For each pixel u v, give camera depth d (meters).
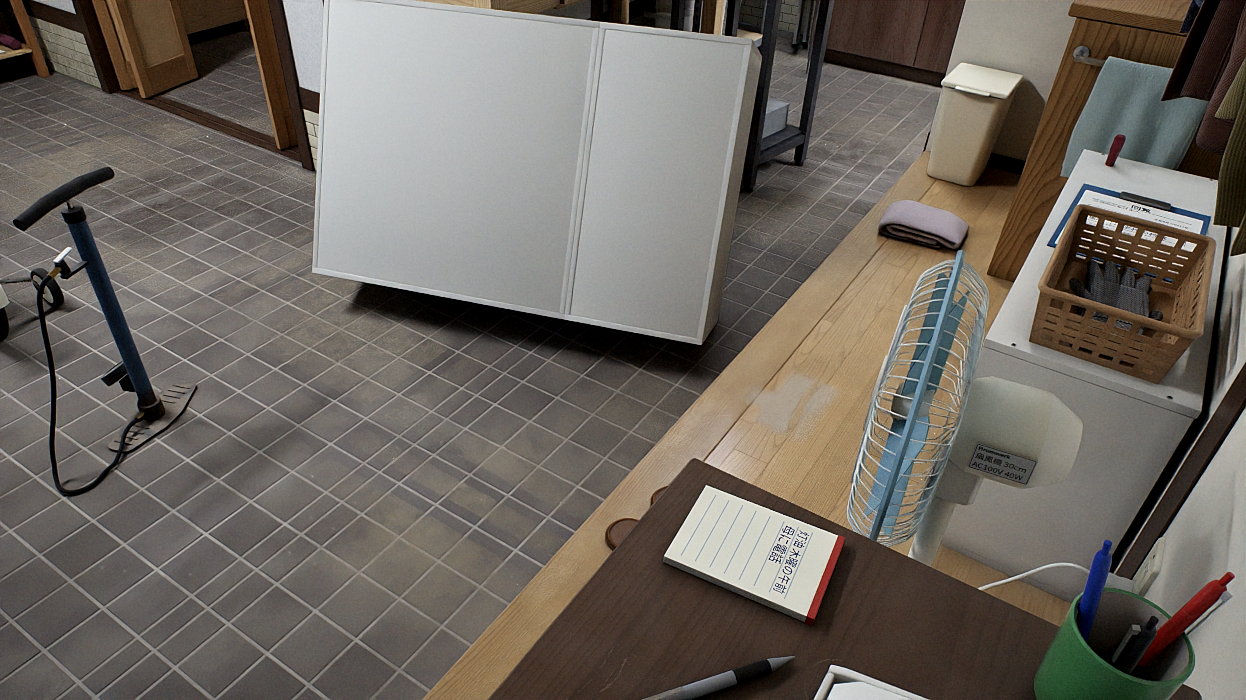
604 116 2.122
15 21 3.982
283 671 1.561
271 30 3.136
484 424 2.122
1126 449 1.228
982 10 2.622
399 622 1.653
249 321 2.442
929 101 4.090
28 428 2.055
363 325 2.445
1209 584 0.508
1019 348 1.245
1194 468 1.083
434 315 2.498
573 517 1.886
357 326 2.440
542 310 2.272
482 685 1.260
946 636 0.634
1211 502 0.960
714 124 2.064
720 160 2.079
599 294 2.226
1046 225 1.562
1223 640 0.740
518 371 2.298
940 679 0.605
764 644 0.623
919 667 0.613
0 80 3.898
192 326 2.414
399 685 1.546
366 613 1.667
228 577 1.725
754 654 0.616
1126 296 1.312
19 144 3.349
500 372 2.292
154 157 3.296
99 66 3.736
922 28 4.134
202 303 2.507
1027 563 1.424
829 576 0.665
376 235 2.341
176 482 1.929
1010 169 2.803
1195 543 0.955
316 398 2.180
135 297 2.520
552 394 2.226
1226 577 0.500
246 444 2.038
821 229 3.008
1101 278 1.354
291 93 3.072
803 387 1.854
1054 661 0.554
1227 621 0.750
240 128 3.538
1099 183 1.718
